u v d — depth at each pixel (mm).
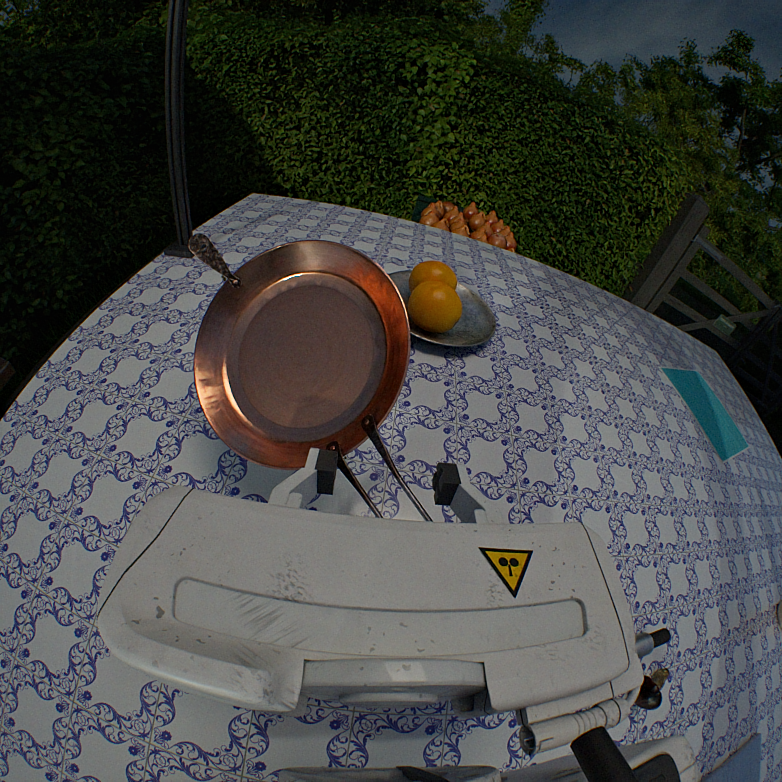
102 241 1253
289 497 127
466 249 654
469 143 1642
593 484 311
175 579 78
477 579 99
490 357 413
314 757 119
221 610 76
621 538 271
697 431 438
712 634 196
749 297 7259
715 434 450
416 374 361
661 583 239
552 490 296
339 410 198
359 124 1480
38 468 180
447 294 362
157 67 963
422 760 127
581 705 66
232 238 491
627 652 72
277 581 88
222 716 123
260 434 198
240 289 204
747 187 5659
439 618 88
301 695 78
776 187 5391
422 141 1559
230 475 238
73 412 225
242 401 205
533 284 619
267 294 212
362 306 204
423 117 1498
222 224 524
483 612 90
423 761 127
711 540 285
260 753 113
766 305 1557
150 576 74
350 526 112
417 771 51
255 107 1401
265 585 86
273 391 205
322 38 1119
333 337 204
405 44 1214
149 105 1167
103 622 53
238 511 107
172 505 100
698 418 466
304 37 1247
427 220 1113
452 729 145
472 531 118
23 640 93
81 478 193
